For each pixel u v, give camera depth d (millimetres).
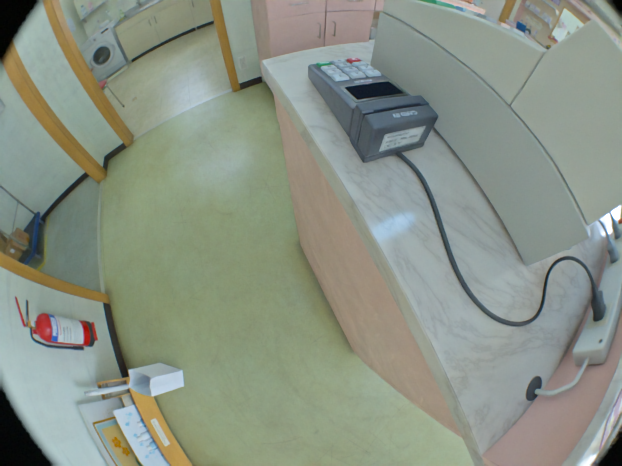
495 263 195
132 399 622
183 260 1089
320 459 728
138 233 1128
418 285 186
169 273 1055
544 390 120
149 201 1212
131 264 1051
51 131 623
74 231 1089
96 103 901
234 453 705
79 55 544
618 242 150
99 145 1181
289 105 273
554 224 139
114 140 1261
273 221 1195
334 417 833
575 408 64
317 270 890
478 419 133
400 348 285
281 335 983
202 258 1100
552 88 95
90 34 1274
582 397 66
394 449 749
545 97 106
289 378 905
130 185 1255
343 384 903
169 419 732
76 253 1026
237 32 1161
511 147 162
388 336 320
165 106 1573
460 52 162
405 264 193
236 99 1569
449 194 223
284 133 424
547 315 171
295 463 710
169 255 1093
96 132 1077
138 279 1023
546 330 164
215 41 2082
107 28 1270
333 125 250
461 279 184
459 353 162
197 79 1717
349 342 962
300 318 1018
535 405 121
